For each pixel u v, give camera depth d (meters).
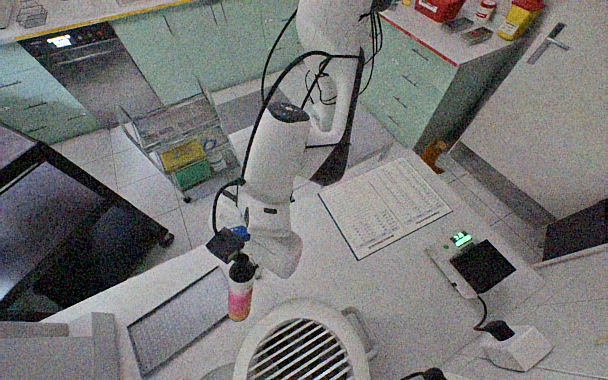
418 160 0.997
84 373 0.537
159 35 1.999
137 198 1.968
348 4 0.369
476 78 1.599
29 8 1.814
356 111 1.137
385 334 0.675
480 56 1.394
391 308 0.709
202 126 1.503
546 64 1.302
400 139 2.124
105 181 2.062
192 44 2.164
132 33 1.907
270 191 0.351
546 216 1.645
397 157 1.007
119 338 0.679
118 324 0.698
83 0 1.849
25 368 0.437
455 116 1.927
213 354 0.656
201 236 1.786
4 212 1.159
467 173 2.050
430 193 0.904
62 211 1.157
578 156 1.356
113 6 1.810
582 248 1.283
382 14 1.684
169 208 1.915
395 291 0.733
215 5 2.024
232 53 2.390
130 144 2.284
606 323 0.421
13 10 1.800
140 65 2.098
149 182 2.050
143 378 0.631
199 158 1.678
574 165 1.390
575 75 1.224
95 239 1.581
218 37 2.221
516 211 1.815
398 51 1.741
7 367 0.413
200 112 1.587
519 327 0.481
